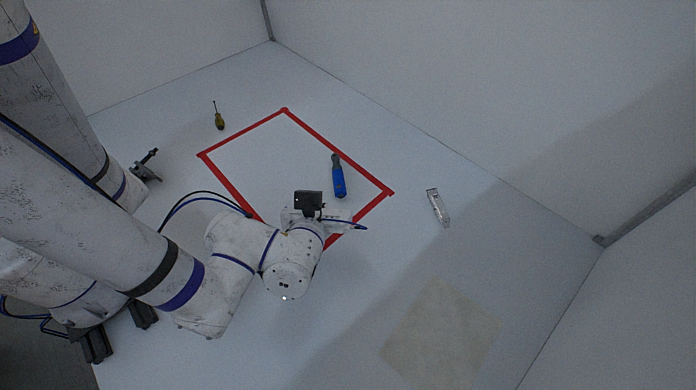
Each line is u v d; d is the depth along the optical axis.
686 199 0.660
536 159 0.954
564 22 0.701
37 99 0.437
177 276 0.491
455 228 0.988
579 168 0.868
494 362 0.753
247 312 0.843
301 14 1.453
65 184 0.375
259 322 0.826
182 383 0.744
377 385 0.730
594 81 0.722
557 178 0.937
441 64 1.018
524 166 1.001
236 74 1.583
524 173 1.017
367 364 0.758
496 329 0.798
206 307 0.542
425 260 0.923
